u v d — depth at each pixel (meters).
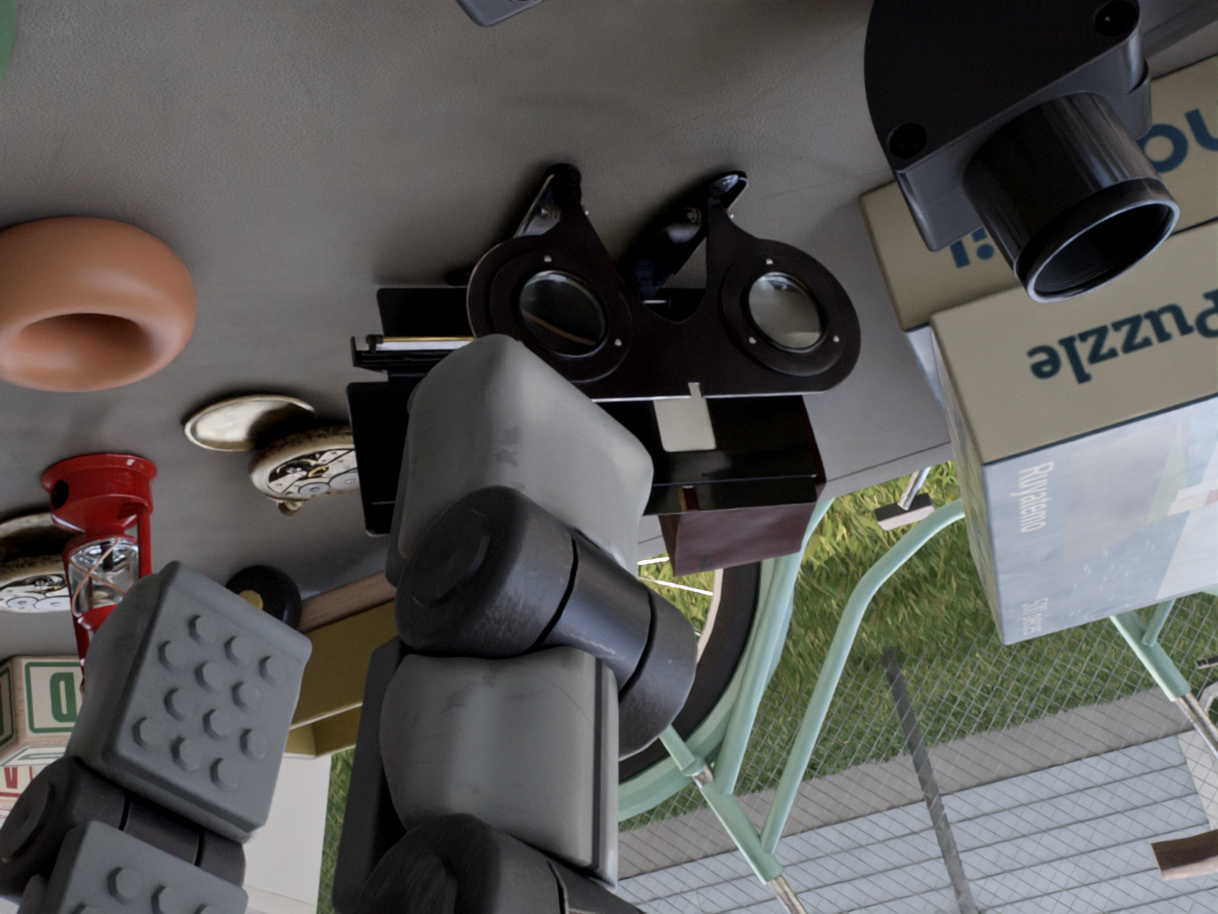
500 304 0.329
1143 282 0.357
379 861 0.085
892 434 0.592
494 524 0.094
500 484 0.100
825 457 0.601
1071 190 0.258
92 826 0.116
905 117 0.270
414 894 0.077
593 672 0.092
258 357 0.408
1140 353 0.352
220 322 0.385
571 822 0.083
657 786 1.917
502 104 0.322
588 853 0.083
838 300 0.370
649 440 0.401
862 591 1.866
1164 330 0.352
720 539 0.502
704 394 0.342
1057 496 0.396
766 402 0.421
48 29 0.269
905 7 0.276
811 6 0.314
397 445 0.370
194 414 0.426
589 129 0.339
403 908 0.077
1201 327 0.349
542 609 0.092
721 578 1.928
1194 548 0.502
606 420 0.114
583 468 0.106
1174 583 0.554
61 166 0.308
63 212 0.323
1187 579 0.552
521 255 0.338
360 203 0.347
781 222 0.402
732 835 1.867
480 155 0.339
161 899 0.117
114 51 0.279
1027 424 0.355
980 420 0.359
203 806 0.127
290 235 0.353
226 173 0.323
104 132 0.301
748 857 1.854
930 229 0.293
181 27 0.277
